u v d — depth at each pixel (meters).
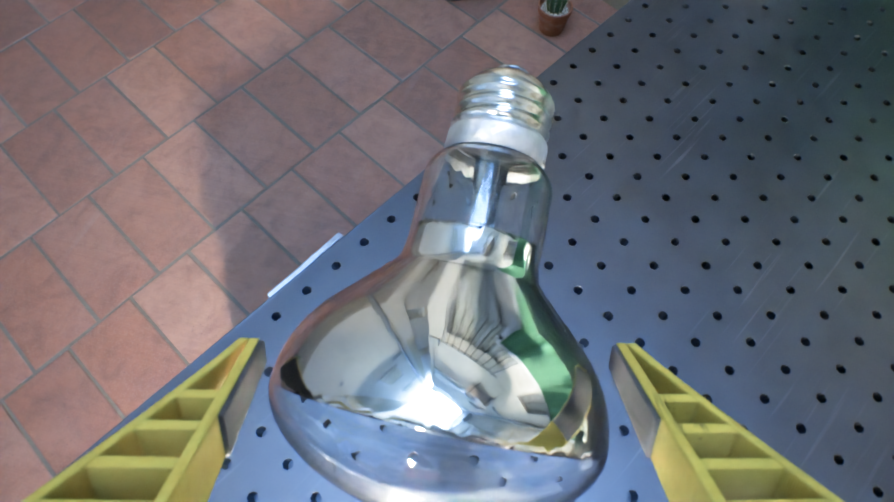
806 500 0.078
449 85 1.382
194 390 0.097
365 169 1.268
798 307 0.355
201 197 1.233
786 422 0.323
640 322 0.350
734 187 0.394
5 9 1.488
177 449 0.089
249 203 1.229
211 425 0.089
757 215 0.384
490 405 0.094
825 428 0.322
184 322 1.106
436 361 0.097
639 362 0.115
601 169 0.400
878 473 0.311
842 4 0.478
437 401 0.093
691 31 0.461
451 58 1.419
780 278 0.364
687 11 0.471
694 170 0.400
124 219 1.208
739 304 0.355
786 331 0.348
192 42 1.437
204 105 1.347
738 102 0.428
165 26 1.462
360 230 0.376
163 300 1.126
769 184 0.395
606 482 0.309
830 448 0.317
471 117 0.135
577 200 0.388
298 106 1.348
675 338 0.345
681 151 0.407
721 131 0.416
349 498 0.304
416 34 1.455
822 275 0.365
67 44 1.433
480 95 0.135
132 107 1.343
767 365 0.338
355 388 0.096
